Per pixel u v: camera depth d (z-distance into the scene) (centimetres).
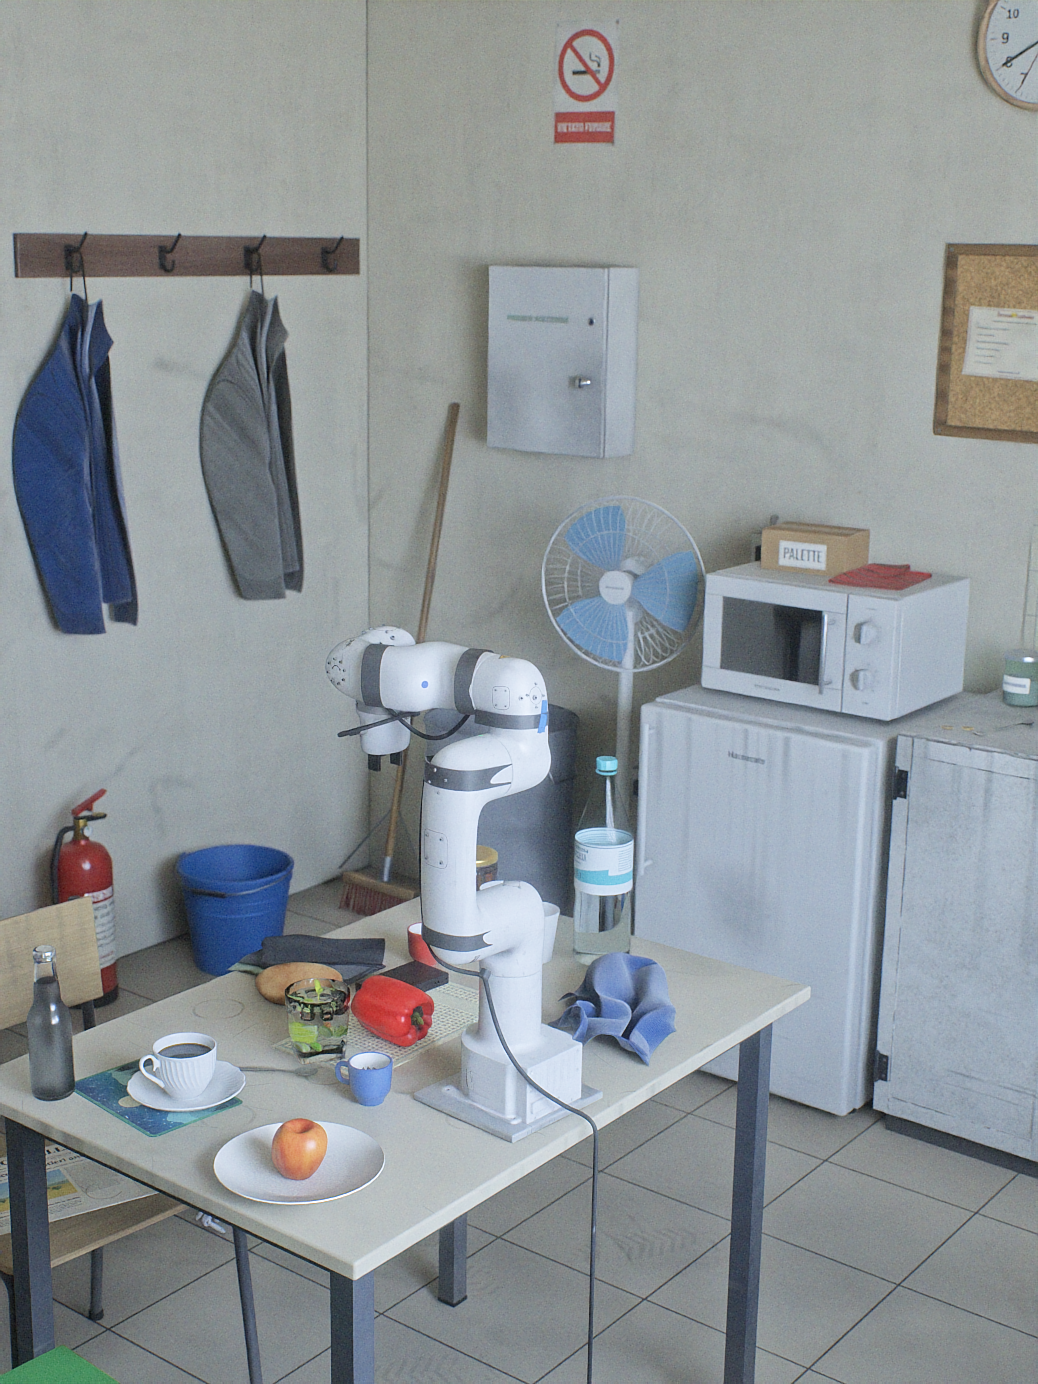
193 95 455.0
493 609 507.4
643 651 479.0
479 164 483.4
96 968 300.8
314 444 507.7
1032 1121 367.7
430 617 522.0
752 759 388.2
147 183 448.1
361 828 548.9
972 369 408.9
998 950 365.7
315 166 491.4
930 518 423.1
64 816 458.8
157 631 473.3
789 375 438.7
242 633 497.4
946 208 407.6
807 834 383.2
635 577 429.1
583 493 481.8
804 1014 391.6
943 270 410.6
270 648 506.7
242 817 508.5
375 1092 235.0
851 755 373.5
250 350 474.9
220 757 498.2
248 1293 284.6
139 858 480.8
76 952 298.0
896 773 371.3
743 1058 277.8
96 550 442.5
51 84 422.0
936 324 413.8
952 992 373.7
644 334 461.6
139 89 441.8
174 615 477.1
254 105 471.2
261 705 507.4
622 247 461.0
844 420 432.0
